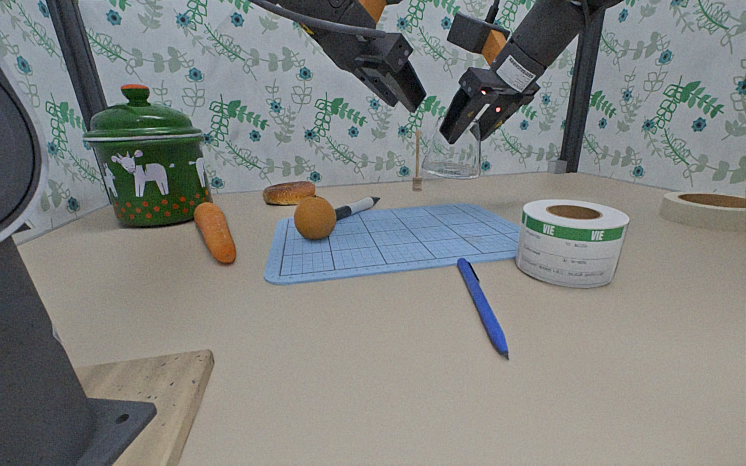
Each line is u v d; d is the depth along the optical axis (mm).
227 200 632
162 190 463
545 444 149
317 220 373
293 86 645
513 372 191
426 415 166
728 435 151
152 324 248
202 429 162
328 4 313
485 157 770
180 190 477
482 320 234
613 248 269
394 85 371
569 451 146
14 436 110
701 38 526
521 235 308
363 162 720
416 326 236
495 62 413
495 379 187
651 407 166
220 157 663
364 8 343
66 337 236
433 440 153
